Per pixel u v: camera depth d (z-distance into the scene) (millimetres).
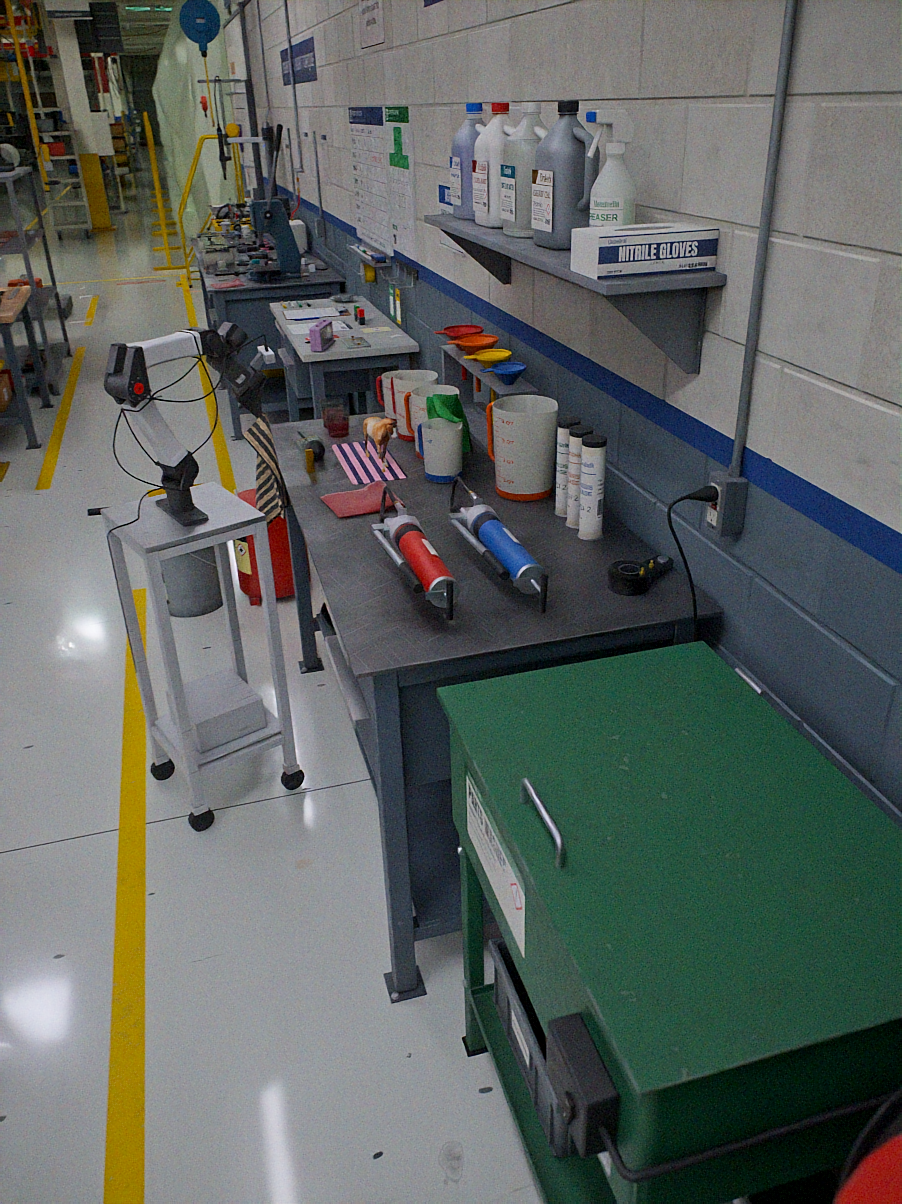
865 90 1339
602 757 1475
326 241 6072
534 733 1536
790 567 1688
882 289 1365
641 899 1213
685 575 2074
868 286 1392
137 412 2252
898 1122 832
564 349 2539
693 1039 1032
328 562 2143
